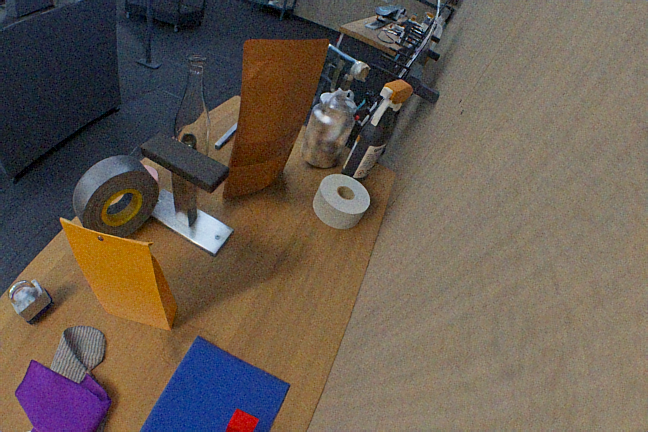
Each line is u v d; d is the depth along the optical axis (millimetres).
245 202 541
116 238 216
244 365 360
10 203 1081
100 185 311
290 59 370
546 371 91
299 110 477
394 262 392
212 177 353
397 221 494
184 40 2846
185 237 443
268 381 357
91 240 222
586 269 96
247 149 457
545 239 132
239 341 383
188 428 283
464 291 191
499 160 227
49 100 1159
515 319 127
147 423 266
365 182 695
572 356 82
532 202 158
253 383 349
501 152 229
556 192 138
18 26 726
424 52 928
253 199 551
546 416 77
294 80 399
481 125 305
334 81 567
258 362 373
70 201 1263
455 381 145
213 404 314
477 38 516
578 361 78
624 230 82
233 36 3274
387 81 1860
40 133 1200
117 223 378
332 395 329
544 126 173
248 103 383
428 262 281
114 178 326
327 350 416
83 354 280
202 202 507
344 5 4213
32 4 768
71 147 1465
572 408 69
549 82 183
